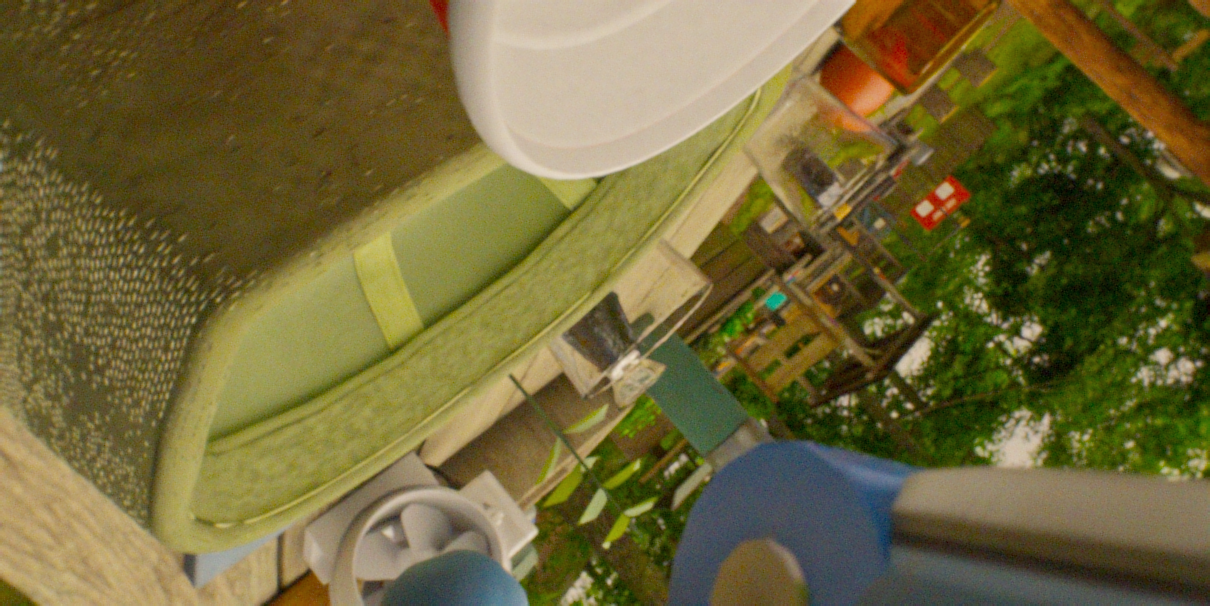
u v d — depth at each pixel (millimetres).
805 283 9466
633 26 92
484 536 689
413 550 651
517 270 294
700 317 4625
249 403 237
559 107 78
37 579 329
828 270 9718
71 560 340
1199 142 3925
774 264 7007
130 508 164
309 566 769
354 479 246
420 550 657
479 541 680
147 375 126
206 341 116
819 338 6930
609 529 11568
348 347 267
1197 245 4088
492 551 681
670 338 909
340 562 616
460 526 729
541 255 294
